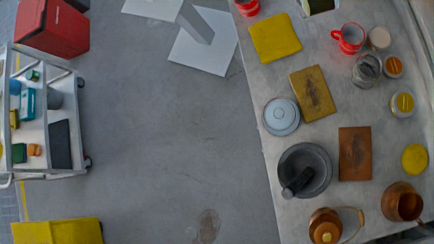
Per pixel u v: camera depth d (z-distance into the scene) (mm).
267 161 976
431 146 804
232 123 1965
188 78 2105
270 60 1006
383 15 907
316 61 967
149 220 2057
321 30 973
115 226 2139
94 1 2524
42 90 1867
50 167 1789
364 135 874
